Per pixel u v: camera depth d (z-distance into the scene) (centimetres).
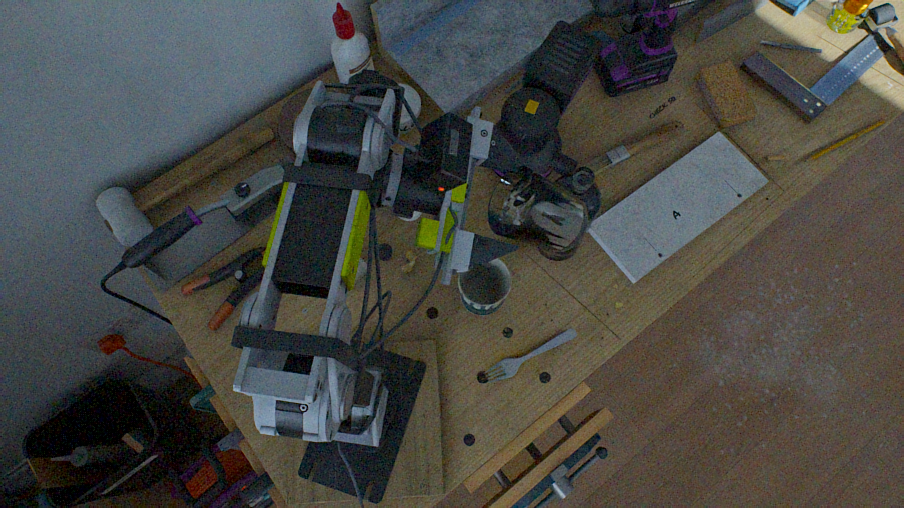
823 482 169.8
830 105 111.0
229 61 100.0
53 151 91.3
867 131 108.6
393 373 92.9
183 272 101.0
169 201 105.8
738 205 104.6
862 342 182.8
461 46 111.5
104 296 127.9
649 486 169.9
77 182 99.0
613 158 106.1
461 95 108.0
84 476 152.1
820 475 170.4
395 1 104.4
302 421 52.4
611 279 100.4
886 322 184.7
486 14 113.8
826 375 179.6
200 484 148.0
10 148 86.3
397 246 102.6
